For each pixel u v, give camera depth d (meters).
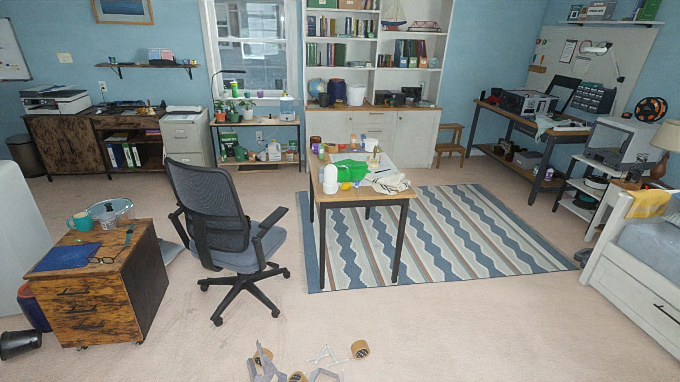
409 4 3.692
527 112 3.542
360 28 3.624
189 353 1.818
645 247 2.004
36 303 1.797
